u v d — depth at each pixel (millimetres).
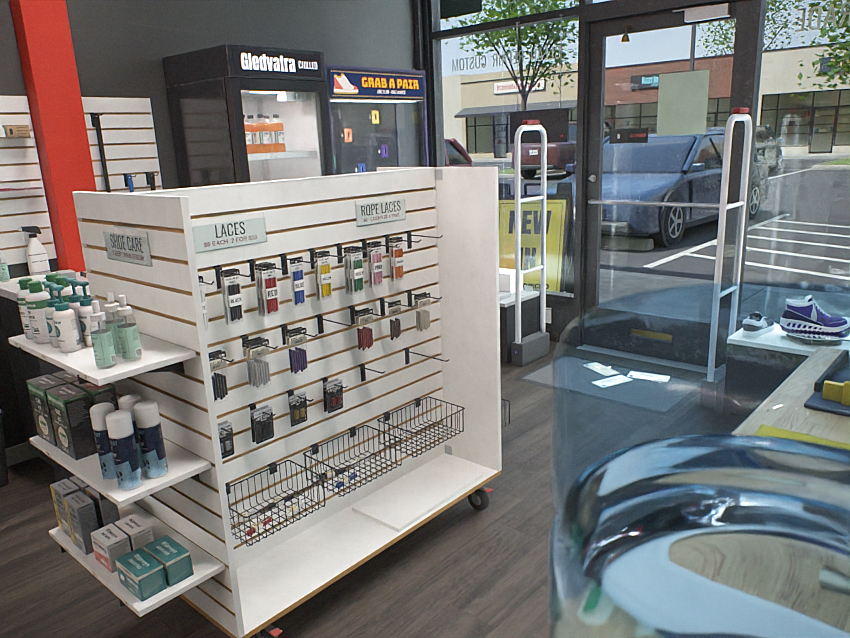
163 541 1831
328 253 2230
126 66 3489
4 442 3105
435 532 2625
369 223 2421
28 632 2167
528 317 4651
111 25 3405
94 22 3344
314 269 2270
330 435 2436
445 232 2684
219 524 1814
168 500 2004
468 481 2676
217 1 3807
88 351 1719
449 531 2628
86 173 3305
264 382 2088
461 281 2685
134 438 1635
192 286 1629
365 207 2395
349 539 2346
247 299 2090
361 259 2295
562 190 5545
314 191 2223
